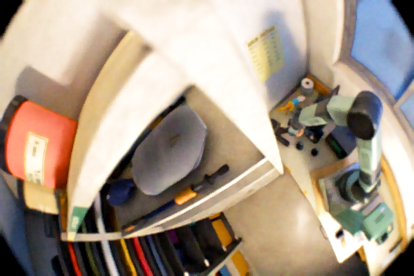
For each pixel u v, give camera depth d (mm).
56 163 172
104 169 94
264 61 594
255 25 420
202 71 70
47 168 152
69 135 213
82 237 344
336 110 256
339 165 605
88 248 371
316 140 730
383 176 354
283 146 875
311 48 584
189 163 358
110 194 491
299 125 495
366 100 161
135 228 485
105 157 85
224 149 375
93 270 293
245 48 499
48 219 315
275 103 957
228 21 379
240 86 91
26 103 112
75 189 93
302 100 847
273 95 863
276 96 889
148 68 57
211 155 392
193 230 1395
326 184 476
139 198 517
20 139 90
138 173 437
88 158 77
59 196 267
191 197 366
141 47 66
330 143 659
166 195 439
